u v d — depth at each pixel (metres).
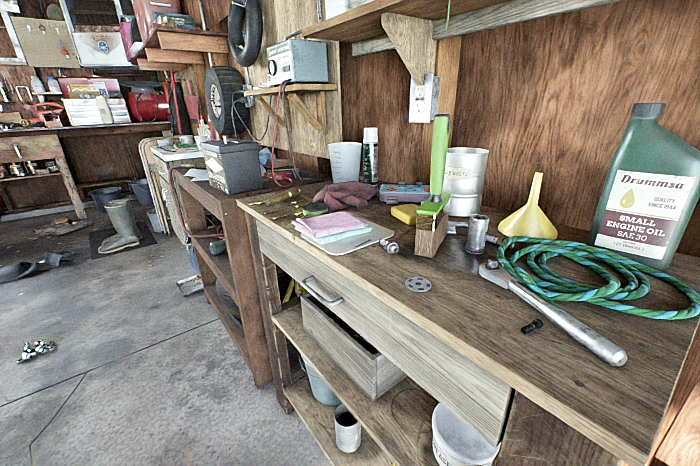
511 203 0.803
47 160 3.474
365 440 0.909
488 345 0.329
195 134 2.913
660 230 0.438
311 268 0.626
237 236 1.002
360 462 0.854
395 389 0.698
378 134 1.126
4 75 3.041
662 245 0.443
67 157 3.505
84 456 1.025
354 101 1.183
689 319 0.357
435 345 0.391
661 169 0.419
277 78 1.102
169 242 2.656
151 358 1.421
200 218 1.624
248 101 1.668
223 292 1.542
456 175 0.666
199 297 1.869
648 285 0.406
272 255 0.794
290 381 1.096
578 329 0.324
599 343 0.305
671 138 0.412
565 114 0.660
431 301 0.405
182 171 1.407
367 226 0.625
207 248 1.431
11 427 1.127
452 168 0.667
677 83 0.523
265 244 0.816
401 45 0.693
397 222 0.674
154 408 1.183
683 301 0.388
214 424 1.116
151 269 2.216
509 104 0.744
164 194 2.236
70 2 3.020
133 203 3.806
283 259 0.739
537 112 0.701
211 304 1.695
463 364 0.361
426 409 0.650
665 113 0.543
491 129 0.794
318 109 1.179
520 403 0.316
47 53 3.174
